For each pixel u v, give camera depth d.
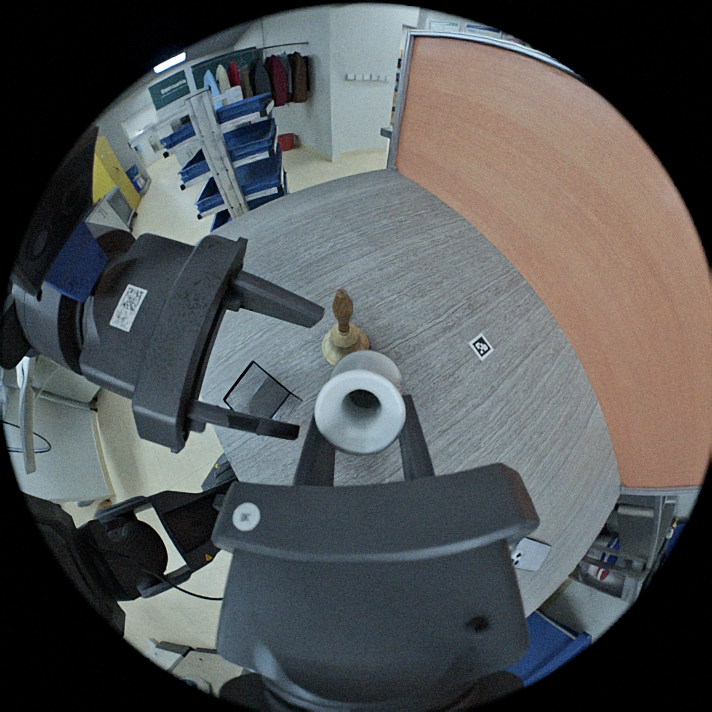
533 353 0.403
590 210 0.195
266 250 0.453
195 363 0.085
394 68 0.806
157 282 0.069
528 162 0.244
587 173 0.144
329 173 1.783
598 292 0.280
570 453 0.337
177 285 0.074
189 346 0.075
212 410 0.086
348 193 0.531
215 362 0.371
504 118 0.194
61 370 0.514
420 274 0.443
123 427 0.971
